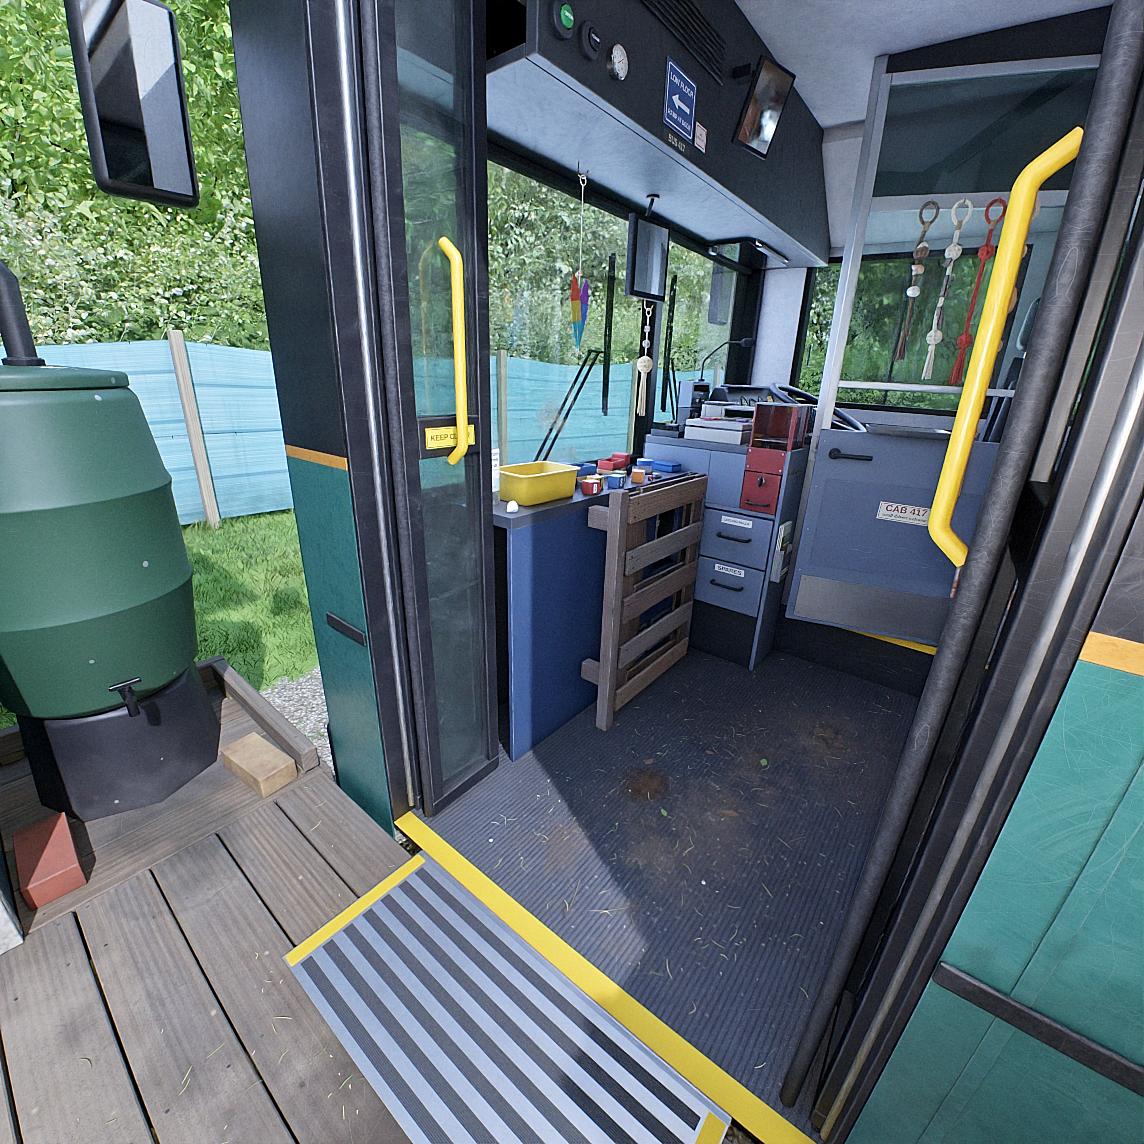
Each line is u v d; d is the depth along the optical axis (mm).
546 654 1540
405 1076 819
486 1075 826
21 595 1032
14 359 1023
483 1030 888
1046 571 431
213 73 4518
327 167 829
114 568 1132
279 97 840
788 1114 790
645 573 1914
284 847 1230
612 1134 760
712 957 1027
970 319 1488
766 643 2153
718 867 1226
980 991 488
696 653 2201
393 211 859
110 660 1172
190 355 4276
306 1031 875
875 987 635
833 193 2187
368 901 1107
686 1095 809
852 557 1855
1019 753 429
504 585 1673
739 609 2040
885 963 618
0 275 979
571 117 1131
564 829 1319
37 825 1164
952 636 486
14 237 3967
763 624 2037
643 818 1361
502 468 1474
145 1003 894
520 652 1439
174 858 1182
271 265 991
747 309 2684
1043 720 412
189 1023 871
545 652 1534
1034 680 447
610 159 1352
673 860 1242
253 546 4189
